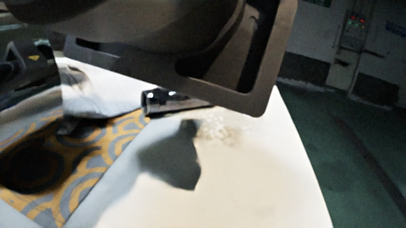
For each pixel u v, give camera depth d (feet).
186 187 0.428
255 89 0.239
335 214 3.556
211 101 0.249
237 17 0.233
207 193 0.421
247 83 0.283
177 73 0.252
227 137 0.634
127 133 0.569
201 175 0.469
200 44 0.238
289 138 0.689
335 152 5.834
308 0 10.806
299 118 7.880
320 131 7.074
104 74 0.821
